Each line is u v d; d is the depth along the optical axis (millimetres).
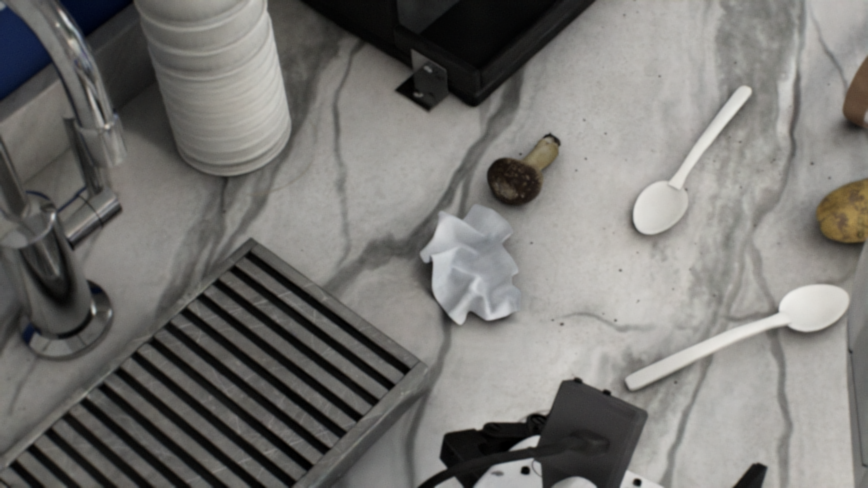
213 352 875
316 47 1060
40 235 829
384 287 931
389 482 847
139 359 878
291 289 906
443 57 1004
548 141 977
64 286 867
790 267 932
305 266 942
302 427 845
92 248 955
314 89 1035
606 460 597
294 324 886
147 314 922
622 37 1058
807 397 874
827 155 987
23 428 874
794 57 1043
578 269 935
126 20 997
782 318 896
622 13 1073
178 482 827
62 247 851
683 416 869
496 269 928
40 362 902
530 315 915
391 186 980
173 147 1006
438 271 920
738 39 1055
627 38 1057
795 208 961
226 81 921
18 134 959
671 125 1006
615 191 973
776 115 1010
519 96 1026
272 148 990
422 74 1032
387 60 1050
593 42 1056
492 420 871
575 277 932
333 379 862
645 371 881
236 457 832
